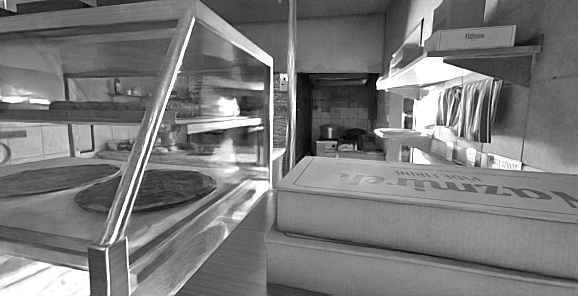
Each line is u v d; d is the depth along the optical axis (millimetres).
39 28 383
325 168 316
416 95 1724
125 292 228
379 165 337
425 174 291
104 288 211
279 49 3652
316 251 219
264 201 447
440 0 1436
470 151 1001
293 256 224
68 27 369
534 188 244
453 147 1192
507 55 736
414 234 206
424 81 1348
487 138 831
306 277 224
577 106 589
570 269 179
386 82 1449
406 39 2126
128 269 230
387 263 205
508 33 720
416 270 200
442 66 910
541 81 695
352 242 223
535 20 727
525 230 184
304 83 4299
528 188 243
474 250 195
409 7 2108
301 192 232
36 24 384
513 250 187
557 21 653
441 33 755
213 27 362
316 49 3516
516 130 780
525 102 748
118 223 221
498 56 748
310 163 345
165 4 324
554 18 663
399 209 208
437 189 234
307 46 3544
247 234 327
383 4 3010
